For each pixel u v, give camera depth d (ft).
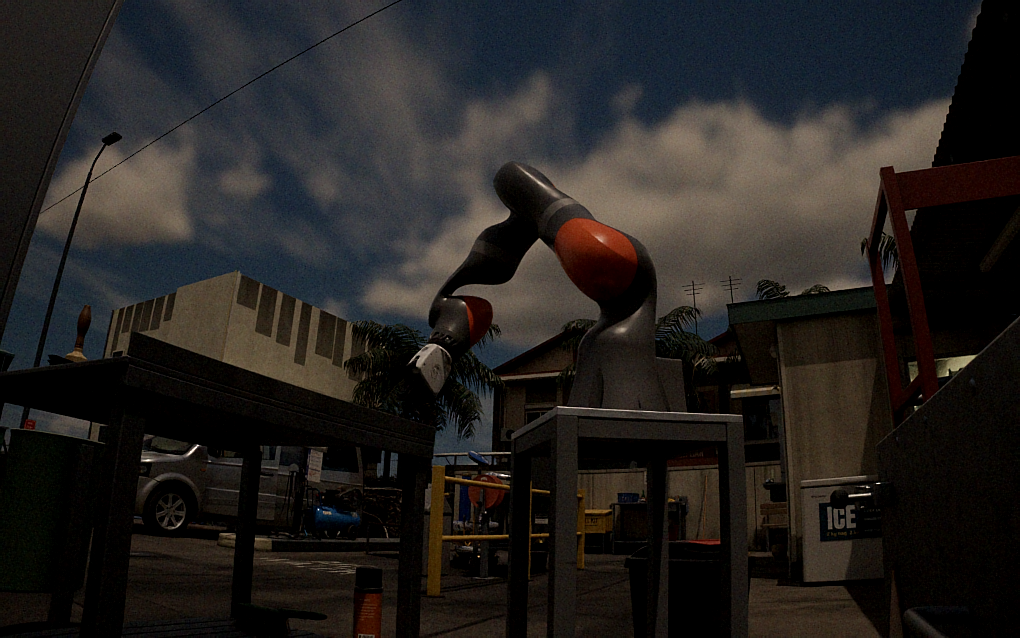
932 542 1.221
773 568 19.695
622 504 33.026
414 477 4.472
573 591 3.193
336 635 8.204
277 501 27.984
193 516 23.697
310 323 67.726
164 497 23.398
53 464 5.627
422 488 4.508
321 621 9.171
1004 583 0.785
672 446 4.425
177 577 11.773
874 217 5.293
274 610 4.374
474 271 5.335
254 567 15.898
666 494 4.639
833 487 14.358
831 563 13.757
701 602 6.034
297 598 11.310
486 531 18.487
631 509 34.280
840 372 16.987
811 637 7.939
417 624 4.172
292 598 11.232
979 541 0.893
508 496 19.475
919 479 1.350
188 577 12.037
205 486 24.221
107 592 2.174
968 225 11.538
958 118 8.440
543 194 5.075
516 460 4.485
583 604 12.800
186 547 18.983
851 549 13.655
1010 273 13.287
